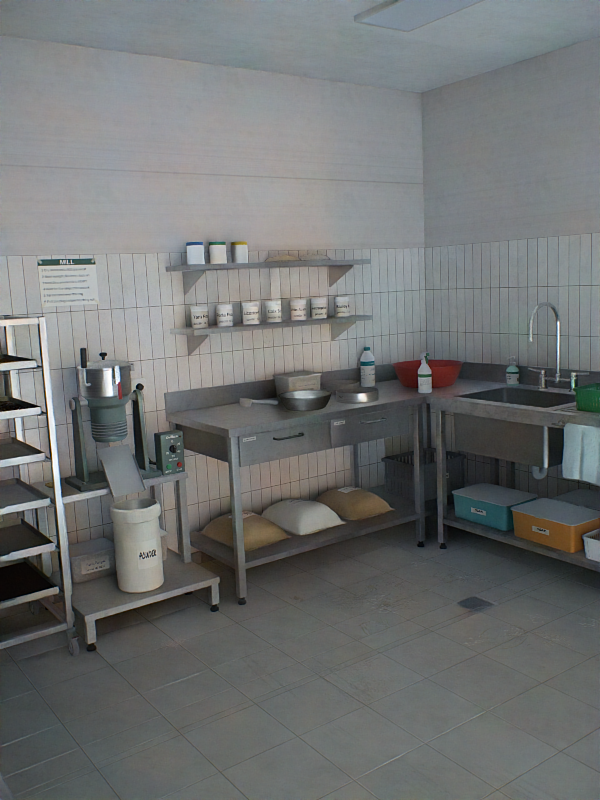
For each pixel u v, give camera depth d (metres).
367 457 4.947
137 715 2.808
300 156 4.443
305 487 4.682
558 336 4.214
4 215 3.545
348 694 2.884
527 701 2.781
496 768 2.416
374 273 4.841
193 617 3.611
